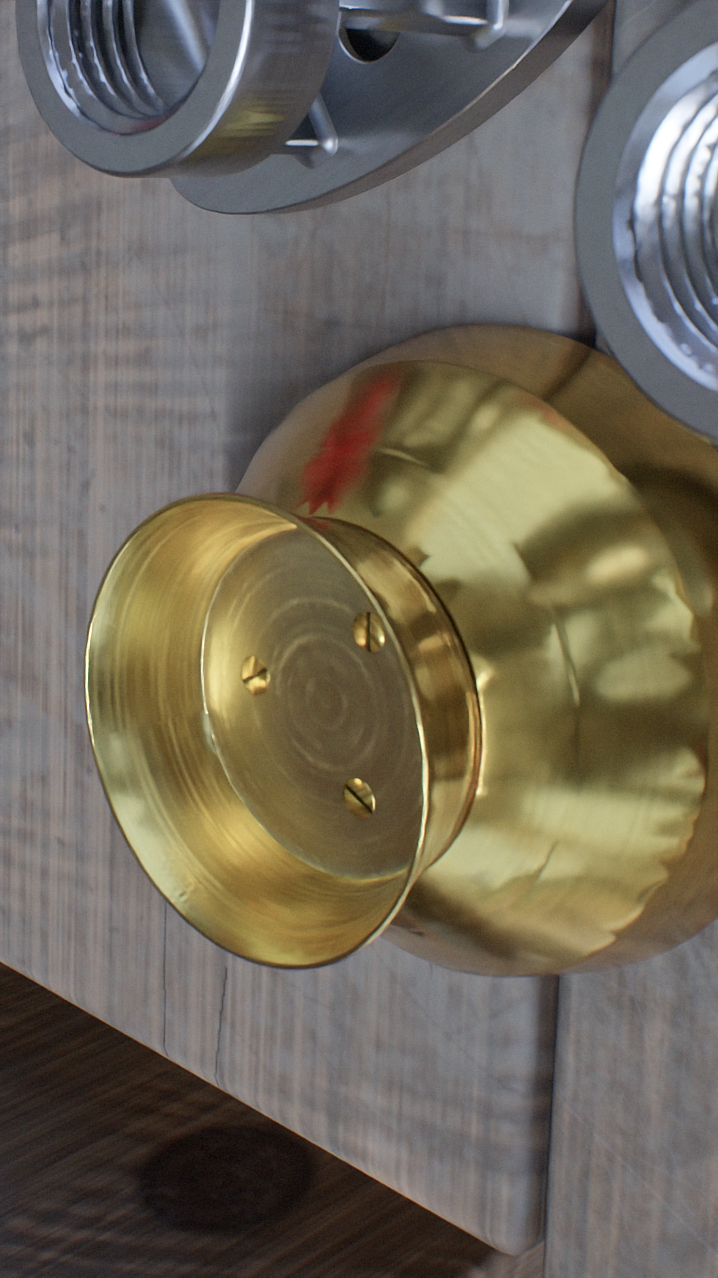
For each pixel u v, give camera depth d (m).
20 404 0.298
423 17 0.202
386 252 0.237
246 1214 0.351
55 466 0.292
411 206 0.233
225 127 0.190
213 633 0.218
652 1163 0.219
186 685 0.219
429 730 0.177
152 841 0.211
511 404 0.204
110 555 0.284
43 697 0.300
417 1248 0.341
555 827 0.192
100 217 0.278
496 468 0.198
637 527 0.193
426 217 0.231
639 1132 0.220
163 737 0.217
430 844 0.182
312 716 0.207
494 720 0.190
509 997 0.233
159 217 0.268
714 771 0.192
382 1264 0.336
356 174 0.229
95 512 0.286
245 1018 0.271
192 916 0.204
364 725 0.201
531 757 0.190
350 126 0.229
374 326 0.239
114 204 0.276
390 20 0.199
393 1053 0.249
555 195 0.217
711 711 0.191
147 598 0.213
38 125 0.287
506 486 0.197
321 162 0.233
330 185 0.233
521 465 0.198
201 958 0.277
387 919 0.181
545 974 0.211
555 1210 0.231
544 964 0.208
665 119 0.151
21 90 0.290
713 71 0.147
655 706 0.190
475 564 0.193
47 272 0.289
